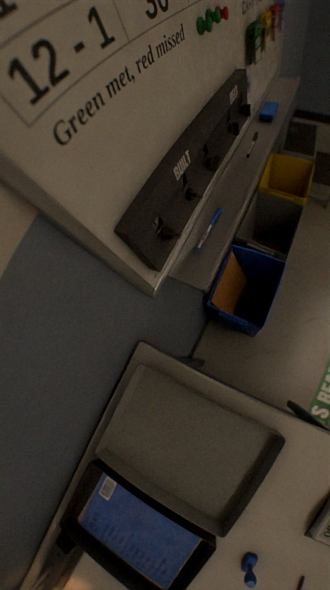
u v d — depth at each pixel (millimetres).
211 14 219
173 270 505
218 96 350
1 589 295
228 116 423
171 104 273
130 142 247
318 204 1363
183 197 383
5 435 241
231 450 377
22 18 86
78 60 137
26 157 149
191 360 913
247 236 1256
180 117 307
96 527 372
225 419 401
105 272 341
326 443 332
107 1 120
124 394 434
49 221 216
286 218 1091
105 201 260
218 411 409
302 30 855
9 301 204
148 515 361
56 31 108
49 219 207
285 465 341
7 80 103
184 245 518
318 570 241
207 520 323
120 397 475
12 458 262
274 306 1255
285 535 287
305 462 331
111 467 385
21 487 295
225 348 1262
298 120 1667
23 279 213
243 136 591
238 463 364
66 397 356
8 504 270
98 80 165
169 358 477
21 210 180
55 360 303
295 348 1149
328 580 228
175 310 713
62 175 190
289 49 752
